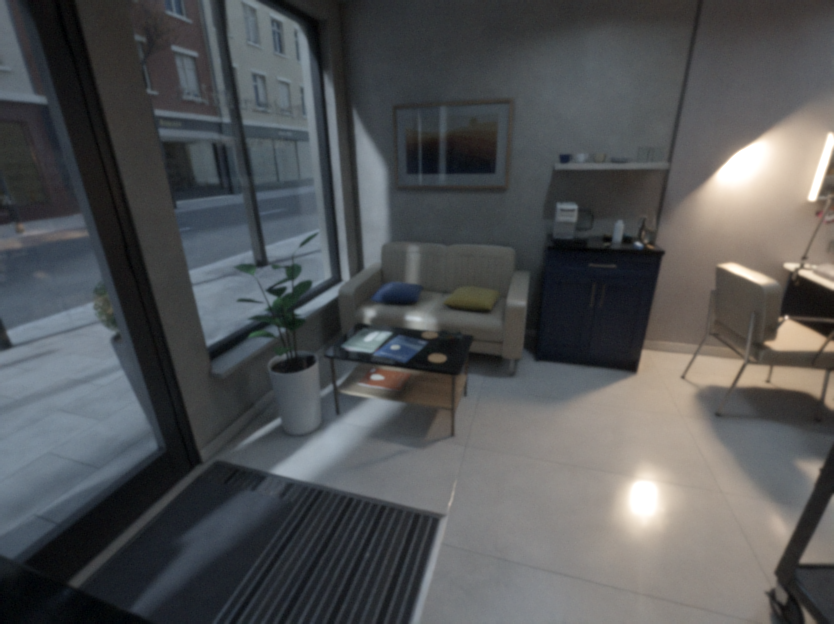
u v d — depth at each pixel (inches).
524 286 109.52
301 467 77.58
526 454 79.85
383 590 54.69
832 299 101.65
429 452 80.98
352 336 95.42
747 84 92.94
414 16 108.48
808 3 84.90
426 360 83.29
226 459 79.98
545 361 116.31
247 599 53.85
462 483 73.01
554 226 107.83
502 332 102.38
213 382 80.01
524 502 68.64
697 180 102.83
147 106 61.30
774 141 95.23
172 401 71.61
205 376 77.83
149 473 68.37
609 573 56.41
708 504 67.21
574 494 70.03
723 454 78.45
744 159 98.28
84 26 51.74
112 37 55.27
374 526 64.45
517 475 74.58
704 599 52.62
